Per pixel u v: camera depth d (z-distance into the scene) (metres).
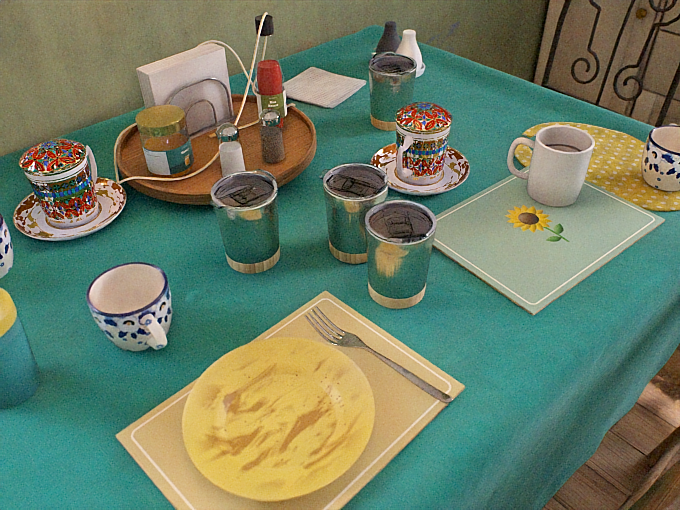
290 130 1.060
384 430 0.624
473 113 1.160
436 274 0.812
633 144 1.059
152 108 0.923
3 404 0.650
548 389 0.660
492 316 0.752
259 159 0.987
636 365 0.913
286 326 0.737
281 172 0.936
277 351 0.687
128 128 1.038
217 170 0.964
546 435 0.735
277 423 0.629
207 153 1.003
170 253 0.853
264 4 1.428
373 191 0.830
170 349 0.718
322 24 1.575
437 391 0.657
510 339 0.723
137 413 0.650
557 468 0.872
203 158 0.991
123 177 0.960
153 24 1.269
